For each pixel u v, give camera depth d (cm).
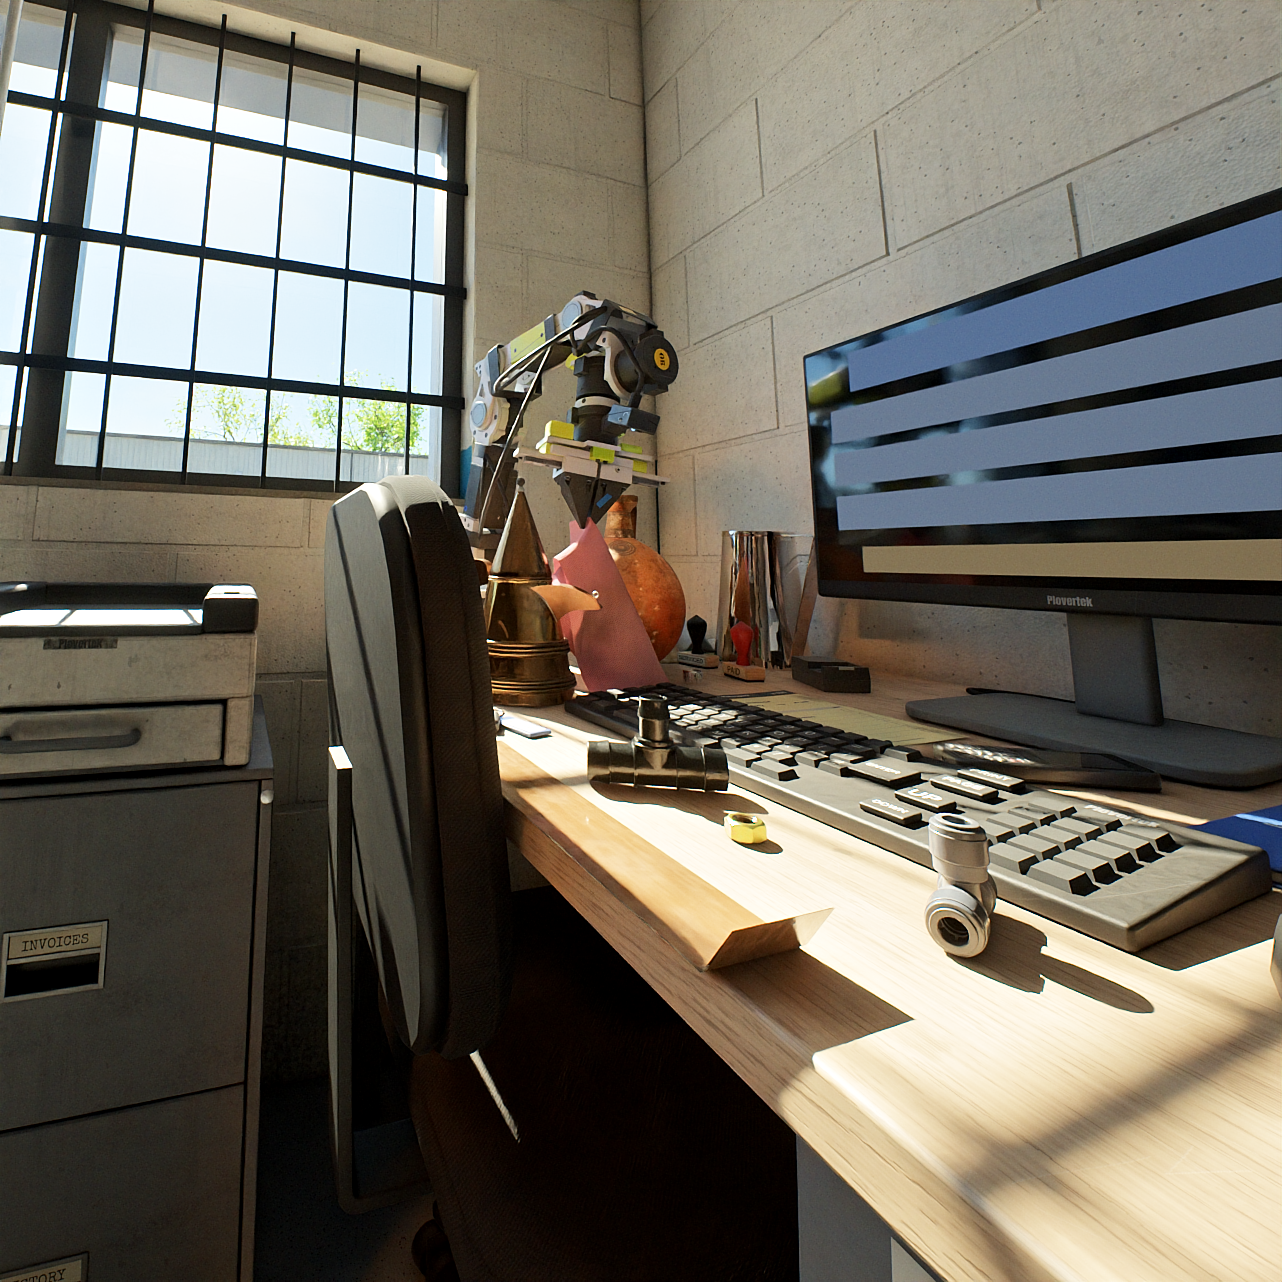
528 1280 34.9
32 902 61.0
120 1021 62.0
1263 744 47.0
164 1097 62.3
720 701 57.9
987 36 81.1
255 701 101.8
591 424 78.1
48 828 62.3
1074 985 21.7
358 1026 98.1
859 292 97.4
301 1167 88.5
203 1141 62.8
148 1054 62.3
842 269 100.4
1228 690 57.3
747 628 82.1
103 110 118.2
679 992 24.1
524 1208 38.1
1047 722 54.2
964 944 23.2
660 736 41.1
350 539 52.6
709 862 31.2
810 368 83.4
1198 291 48.2
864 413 75.5
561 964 63.7
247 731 69.6
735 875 29.9
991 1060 18.3
